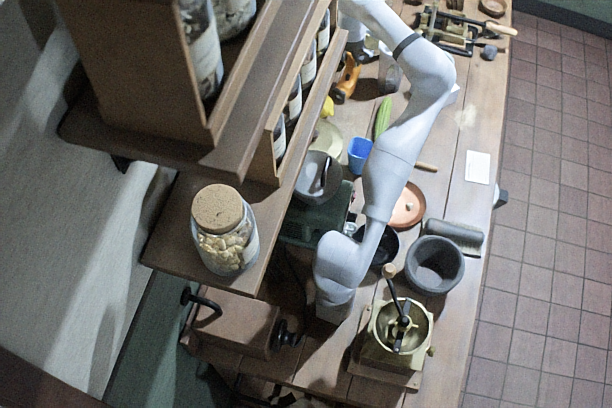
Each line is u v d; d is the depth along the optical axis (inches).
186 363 53.05
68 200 26.46
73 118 23.92
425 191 60.16
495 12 72.57
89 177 28.00
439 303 54.01
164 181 38.07
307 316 53.56
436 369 50.82
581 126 107.73
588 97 111.66
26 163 22.25
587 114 109.41
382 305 46.39
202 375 60.06
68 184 26.12
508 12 74.60
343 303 48.63
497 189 87.76
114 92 21.21
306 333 52.76
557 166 102.84
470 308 53.69
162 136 23.20
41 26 20.60
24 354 24.89
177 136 22.93
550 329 87.24
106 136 23.38
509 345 86.25
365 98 66.41
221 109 22.49
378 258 55.96
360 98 66.41
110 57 19.26
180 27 17.20
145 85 20.28
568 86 113.04
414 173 61.27
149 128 22.91
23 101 20.93
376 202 42.39
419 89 43.65
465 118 64.98
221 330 48.28
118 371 37.03
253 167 37.61
